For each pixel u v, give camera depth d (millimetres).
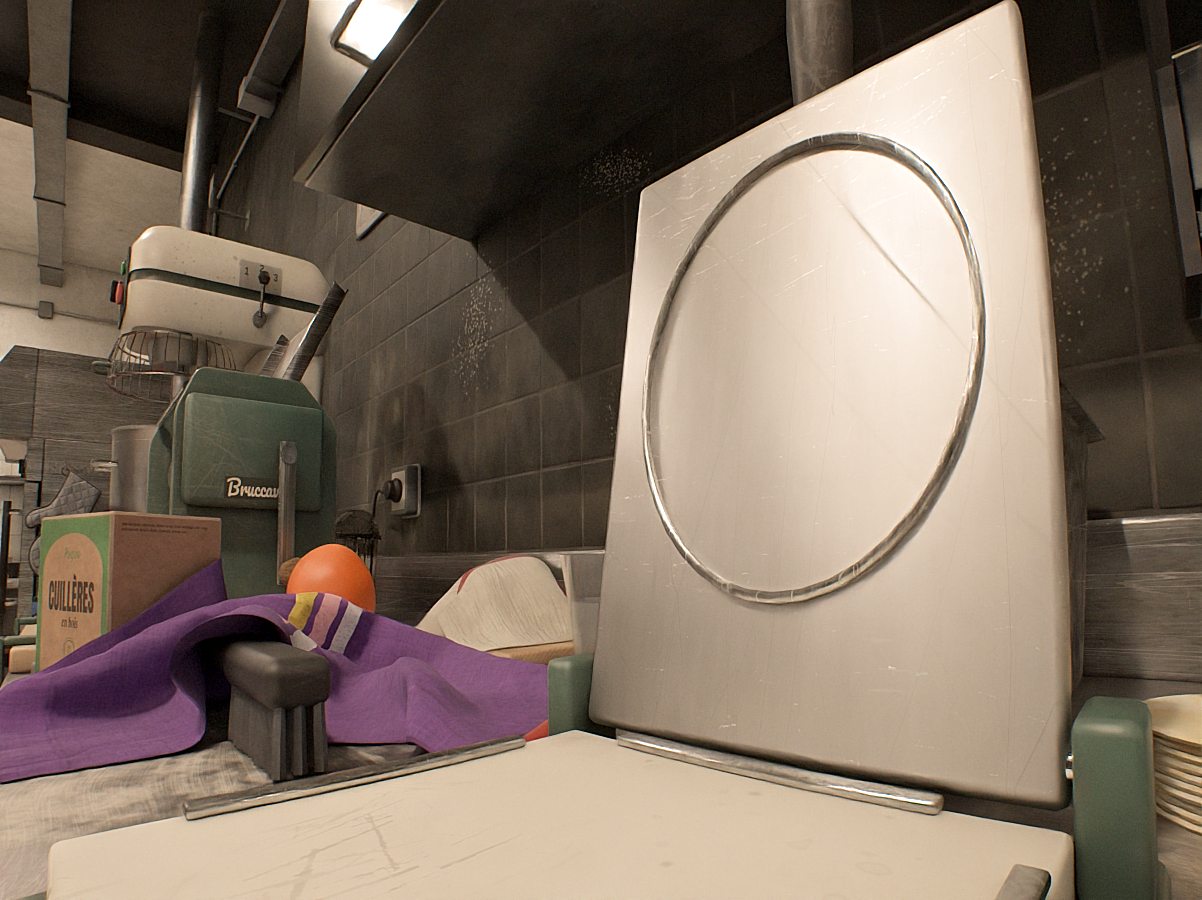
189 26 2698
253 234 2677
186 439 731
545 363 1056
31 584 1927
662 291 292
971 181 194
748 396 244
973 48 202
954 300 191
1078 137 514
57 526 475
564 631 735
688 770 208
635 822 167
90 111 3078
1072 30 518
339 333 1764
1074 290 515
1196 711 241
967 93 200
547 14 717
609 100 870
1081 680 466
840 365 217
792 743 200
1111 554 469
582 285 999
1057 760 146
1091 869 131
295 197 2209
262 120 2742
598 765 217
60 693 383
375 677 496
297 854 144
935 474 182
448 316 1302
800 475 220
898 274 207
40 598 480
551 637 722
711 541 242
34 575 1961
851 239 224
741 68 794
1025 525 163
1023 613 159
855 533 200
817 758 193
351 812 172
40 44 2427
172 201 4083
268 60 2321
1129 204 485
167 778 307
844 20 274
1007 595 163
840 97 240
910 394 196
